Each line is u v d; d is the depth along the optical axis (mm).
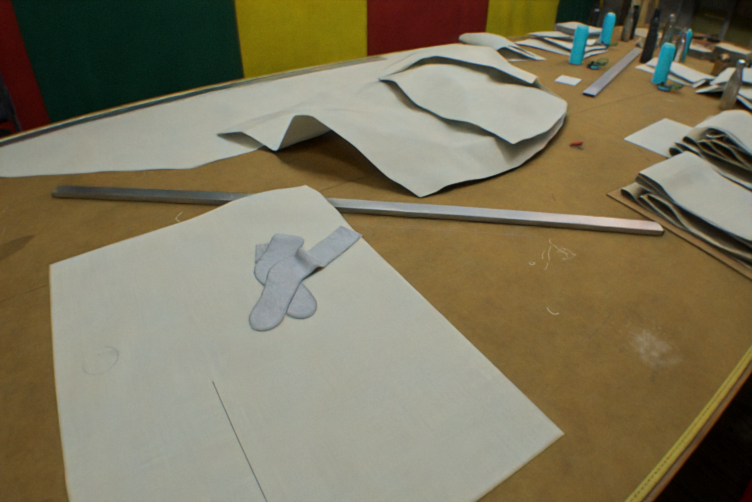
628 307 937
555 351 843
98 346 833
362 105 1838
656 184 1238
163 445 678
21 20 2194
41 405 721
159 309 917
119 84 2710
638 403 746
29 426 686
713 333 873
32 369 781
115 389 757
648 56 2657
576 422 721
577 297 963
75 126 1744
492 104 1587
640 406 741
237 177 1375
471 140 1429
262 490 629
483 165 1387
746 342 850
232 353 832
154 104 1908
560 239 1133
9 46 2220
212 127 1690
